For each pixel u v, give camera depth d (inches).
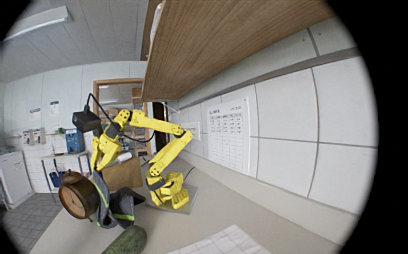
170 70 13.95
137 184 17.81
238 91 12.73
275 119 8.87
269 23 4.97
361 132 2.30
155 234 8.03
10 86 35.67
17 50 20.01
